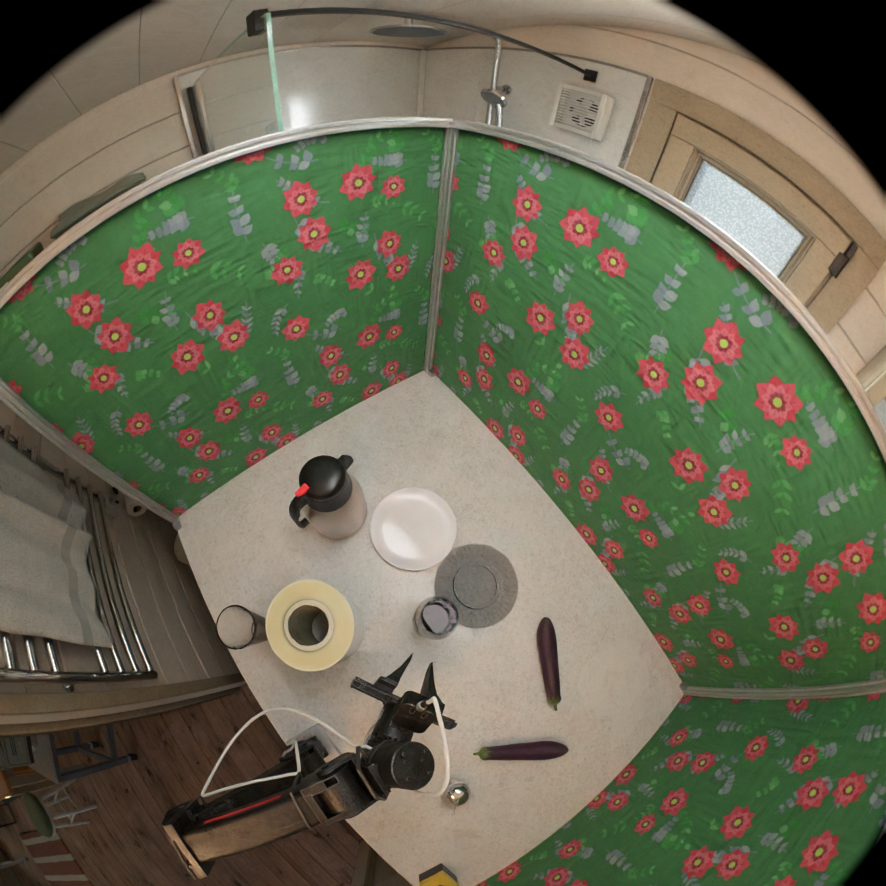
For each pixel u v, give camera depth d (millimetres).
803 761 170
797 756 190
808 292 254
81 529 682
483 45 300
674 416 413
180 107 296
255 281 452
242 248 384
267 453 860
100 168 305
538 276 474
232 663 1370
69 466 839
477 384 841
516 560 785
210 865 209
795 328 167
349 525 720
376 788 315
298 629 608
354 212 436
